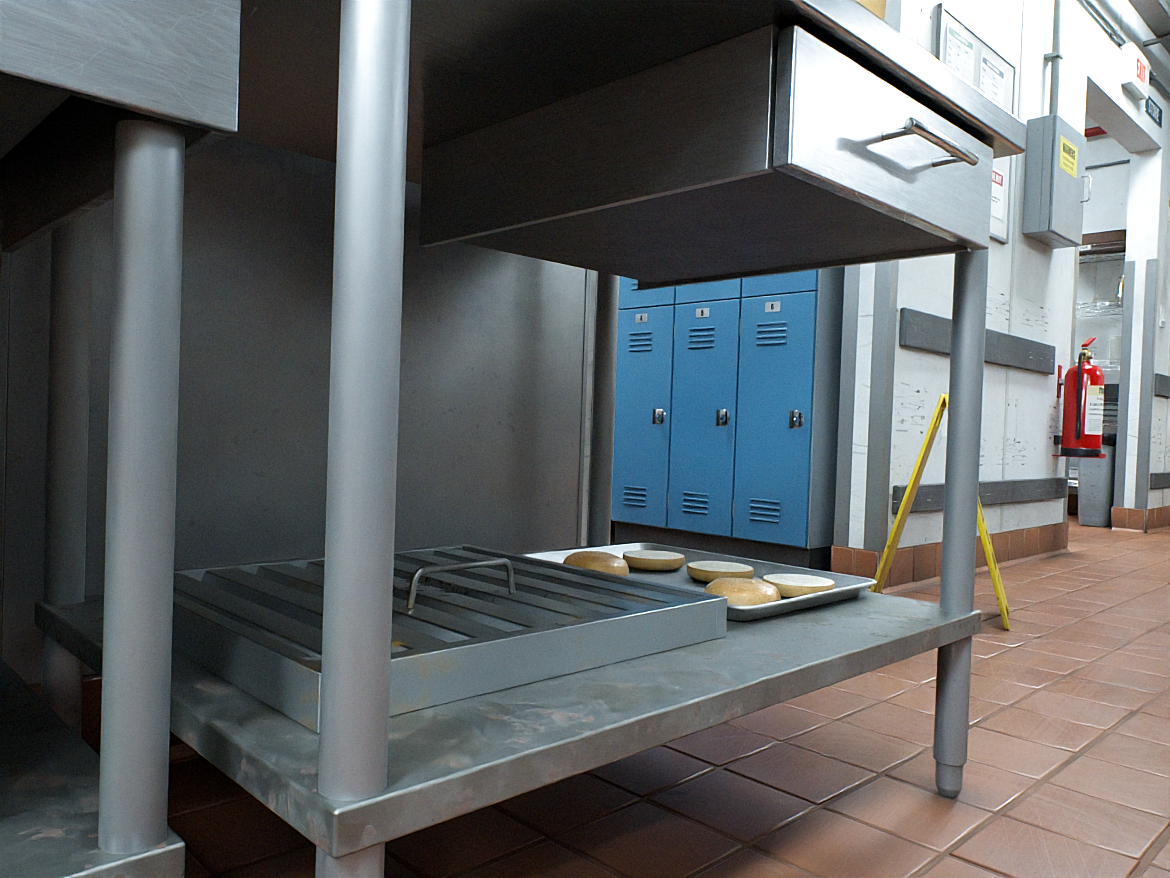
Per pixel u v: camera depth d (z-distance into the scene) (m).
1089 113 4.264
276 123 1.132
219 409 1.243
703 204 0.966
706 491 3.140
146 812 0.553
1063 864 0.989
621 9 0.790
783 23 0.806
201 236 1.216
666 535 3.312
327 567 0.527
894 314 2.656
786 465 2.900
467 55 0.901
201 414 1.226
